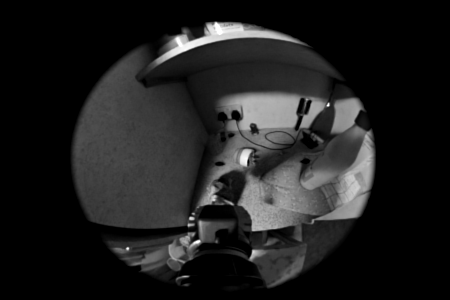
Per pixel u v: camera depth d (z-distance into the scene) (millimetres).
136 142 130
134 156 125
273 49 65
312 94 243
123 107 85
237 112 397
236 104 396
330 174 101
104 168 63
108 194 61
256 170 337
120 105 77
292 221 175
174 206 213
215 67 232
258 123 494
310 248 304
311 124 411
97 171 50
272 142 413
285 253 130
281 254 132
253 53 104
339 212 174
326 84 149
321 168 120
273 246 184
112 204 61
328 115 211
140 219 102
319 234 376
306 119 392
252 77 265
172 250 504
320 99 244
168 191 207
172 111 240
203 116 477
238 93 347
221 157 425
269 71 221
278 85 272
